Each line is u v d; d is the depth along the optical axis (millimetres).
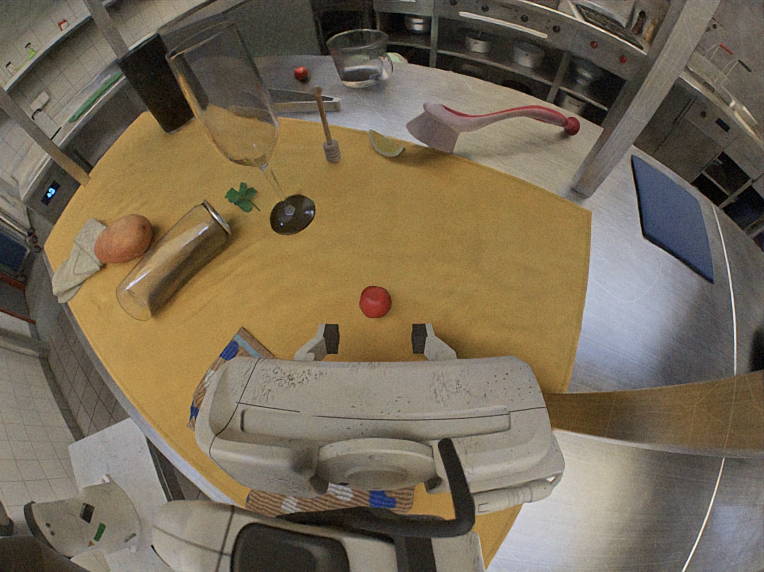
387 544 55
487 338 241
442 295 259
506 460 102
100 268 288
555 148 335
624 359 219
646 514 143
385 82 413
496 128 352
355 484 117
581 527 157
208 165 360
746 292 219
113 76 894
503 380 144
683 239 258
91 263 291
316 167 333
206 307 268
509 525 171
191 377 239
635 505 152
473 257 273
